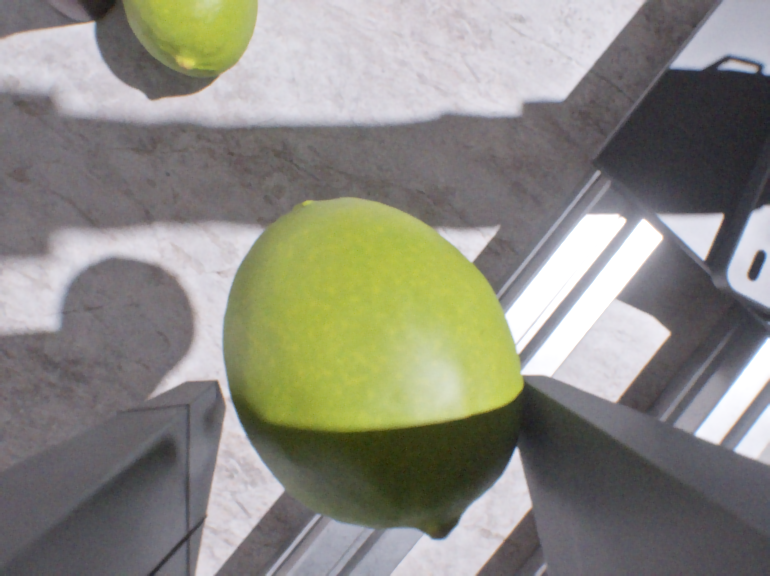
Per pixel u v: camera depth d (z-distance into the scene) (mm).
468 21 277
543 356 249
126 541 61
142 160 263
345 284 85
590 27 284
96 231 262
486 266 285
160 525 72
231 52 228
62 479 55
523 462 104
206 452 96
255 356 88
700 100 244
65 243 261
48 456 62
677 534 54
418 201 279
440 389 81
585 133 287
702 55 243
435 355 81
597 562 72
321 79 270
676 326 299
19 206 258
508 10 279
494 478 91
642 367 298
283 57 268
